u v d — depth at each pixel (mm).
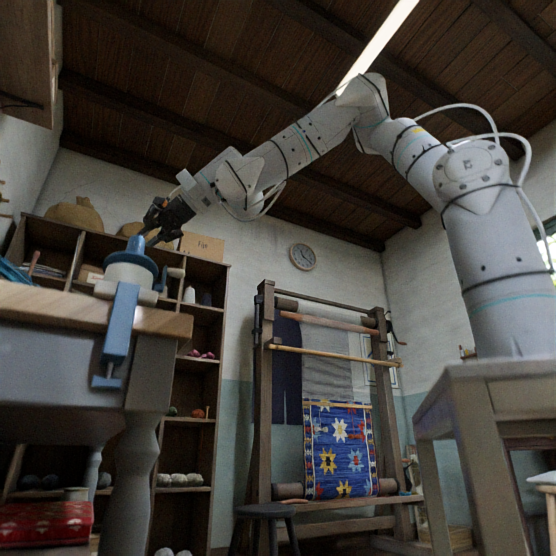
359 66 2077
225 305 2425
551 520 1625
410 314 3491
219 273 2654
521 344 448
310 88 2391
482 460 272
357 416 2504
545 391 284
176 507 2078
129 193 2801
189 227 2952
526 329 453
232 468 2336
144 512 457
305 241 3570
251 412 2560
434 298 3272
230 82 2232
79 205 2335
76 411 530
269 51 2168
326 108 844
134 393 502
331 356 2477
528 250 503
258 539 1576
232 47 2143
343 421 2429
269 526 1406
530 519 2013
